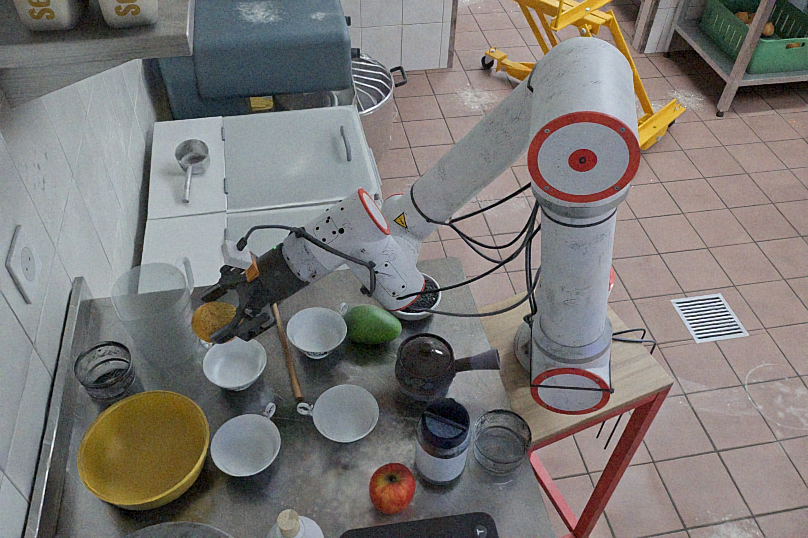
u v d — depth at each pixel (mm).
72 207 1241
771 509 1916
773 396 2181
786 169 3021
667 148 3104
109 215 1484
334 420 1049
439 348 1060
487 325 1296
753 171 3001
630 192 2877
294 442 1043
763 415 2131
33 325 1000
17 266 946
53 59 891
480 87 3423
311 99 2586
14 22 909
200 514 961
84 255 1277
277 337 1183
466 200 1008
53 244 1124
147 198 1895
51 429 980
